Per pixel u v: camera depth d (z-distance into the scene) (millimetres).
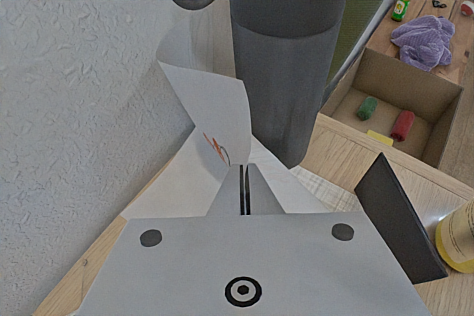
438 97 701
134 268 67
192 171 303
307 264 66
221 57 321
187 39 248
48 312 238
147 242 73
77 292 247
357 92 853
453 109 632
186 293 60
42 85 169
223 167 301
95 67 195
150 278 64
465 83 1421
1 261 199
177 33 230
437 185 271
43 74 166
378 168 219
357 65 765
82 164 229
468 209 195
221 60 324
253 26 155
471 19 1027
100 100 214
